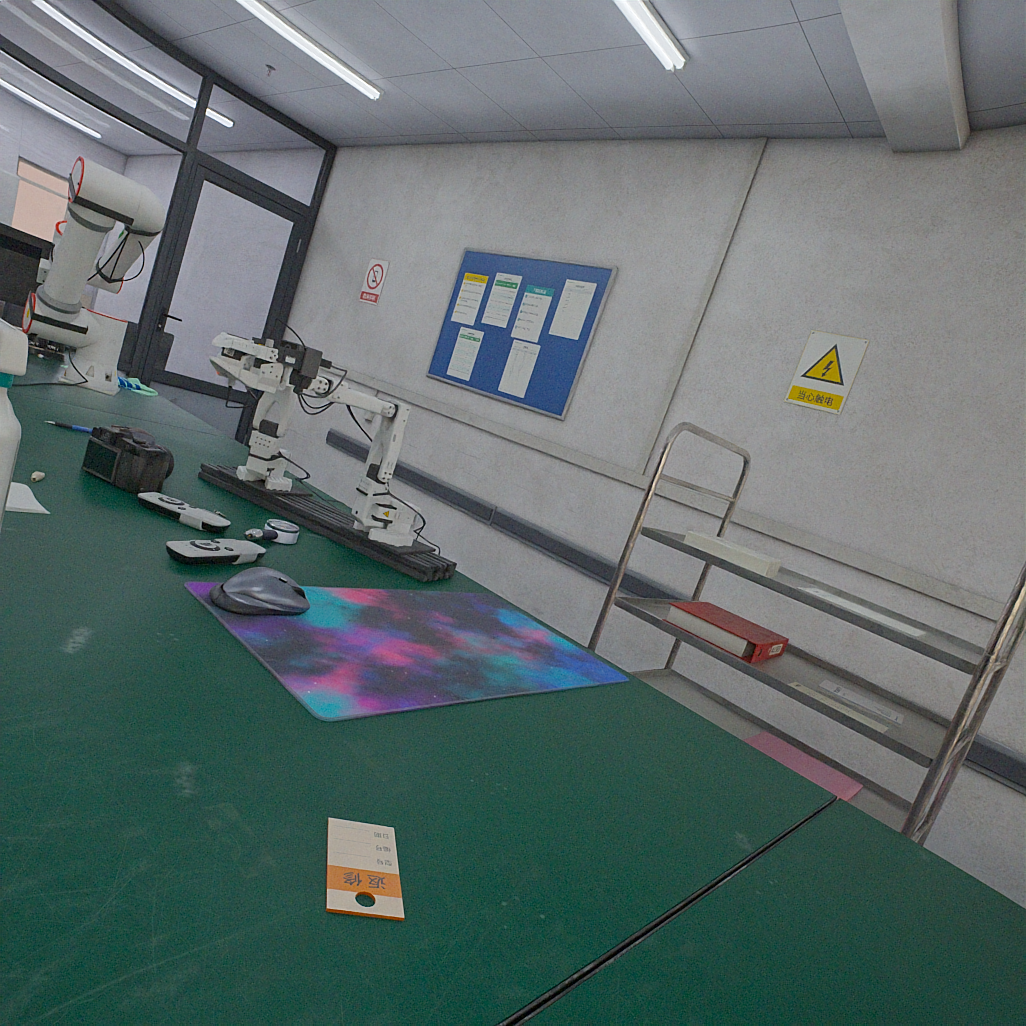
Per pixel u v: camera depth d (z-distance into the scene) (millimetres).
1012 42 2178
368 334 4867
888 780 2521
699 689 2366
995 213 2482
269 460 1331
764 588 2889
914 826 1447
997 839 2298
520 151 4076
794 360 2904
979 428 2446
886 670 2565
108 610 713
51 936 348
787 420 2898
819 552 2747
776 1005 475
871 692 2008
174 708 582
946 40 2134
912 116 2469
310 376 1002
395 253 4758
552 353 3744
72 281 1878
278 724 613
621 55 2822
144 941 360
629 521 3337
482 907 475
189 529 1067
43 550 801
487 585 3896
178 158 7480
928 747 1617
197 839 445
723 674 2965
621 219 3553
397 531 1288
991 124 2504
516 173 4078
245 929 390
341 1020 355
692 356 3212
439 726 711
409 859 498
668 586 3170
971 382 2476
